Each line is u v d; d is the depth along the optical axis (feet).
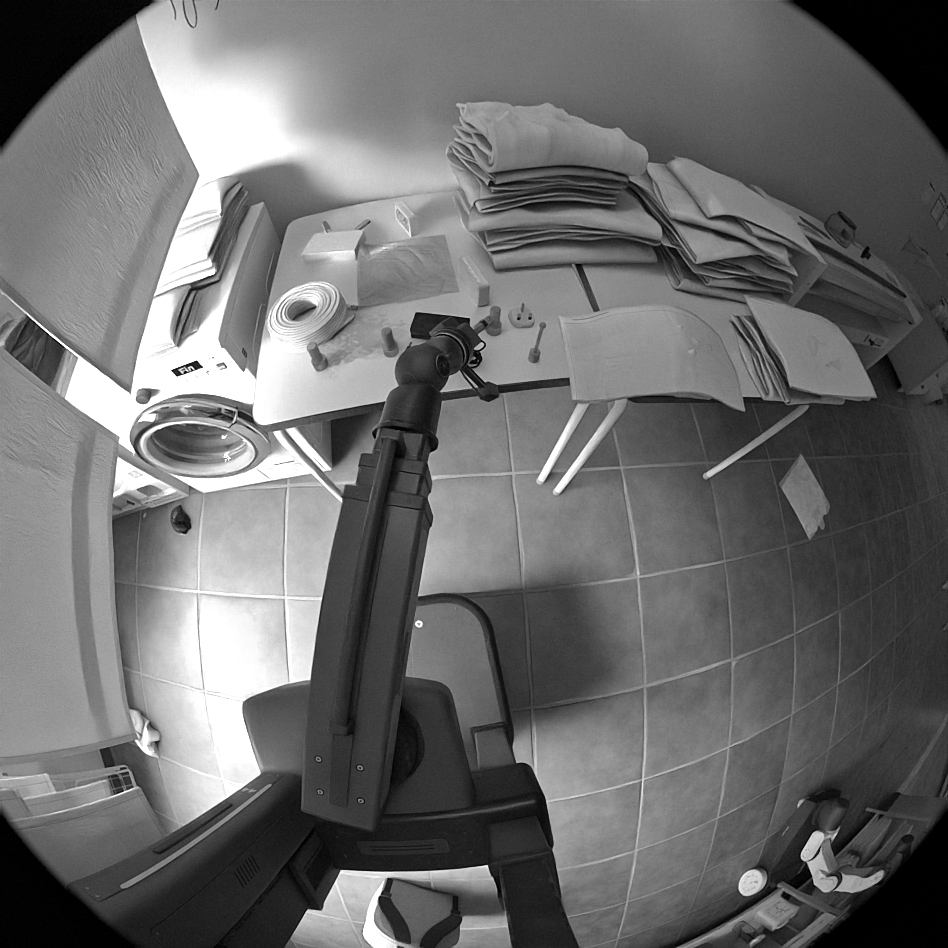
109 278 1.165
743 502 4.681
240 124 1.709
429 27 1.266
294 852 1.029
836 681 3.728
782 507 4.671
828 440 5.099
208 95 1.243
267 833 0.906
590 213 2.204
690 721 3.761
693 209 2.098
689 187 2.134
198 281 2.107
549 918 0.591
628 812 3.356
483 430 4.883
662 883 2.771
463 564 4.381
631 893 2.756
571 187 2.116
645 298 2.615
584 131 1.630
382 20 1.114
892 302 2.608
